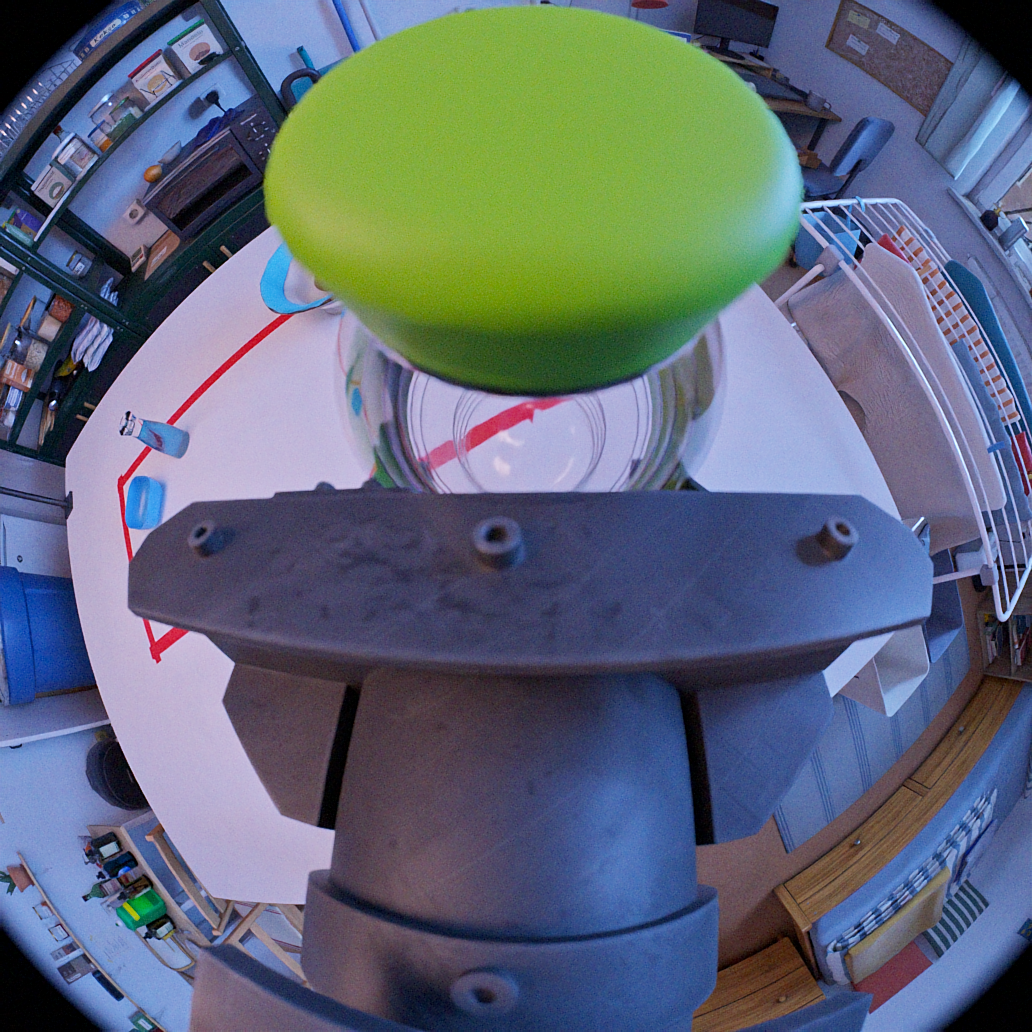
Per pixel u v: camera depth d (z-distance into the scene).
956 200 0.432
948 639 0.732
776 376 0.469
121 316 0.671
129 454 0.561
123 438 0.571
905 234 0.381
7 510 0.790
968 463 0.363
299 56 0.430
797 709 0.052
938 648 0.747
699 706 0.055
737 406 0.468
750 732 0.050
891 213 0.861
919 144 0.413
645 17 0.558
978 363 0.370
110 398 0.600
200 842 0.444
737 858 1.057
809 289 0.533
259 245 0.594
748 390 0.470
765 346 0.475
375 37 0.463
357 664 0.054
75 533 0.566
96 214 0.425
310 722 0.055
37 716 0.555
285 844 0.438
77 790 0.640
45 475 0.965
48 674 0.648
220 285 0.590
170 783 0.465
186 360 0.570
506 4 0.473
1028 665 0.655
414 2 0.381
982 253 0.497
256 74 0.317
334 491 0.052
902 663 0.846
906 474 0.534
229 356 0.553
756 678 0.055
